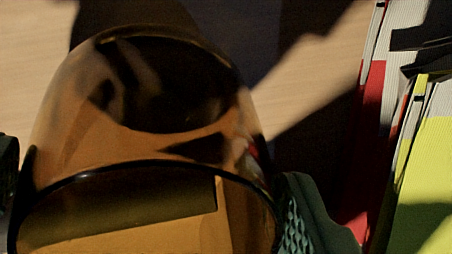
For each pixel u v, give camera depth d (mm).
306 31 180
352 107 212
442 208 188
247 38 179
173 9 166
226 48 180
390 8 165
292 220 128
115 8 162
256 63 188
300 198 129
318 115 213
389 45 175
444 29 172
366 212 252
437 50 164
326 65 193
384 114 188
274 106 205
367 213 237
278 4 170
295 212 127
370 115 200
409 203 179
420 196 177
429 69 152
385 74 174
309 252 114
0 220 199
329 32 182
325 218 123
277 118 211
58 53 172
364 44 188
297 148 227
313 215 123
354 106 211
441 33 173
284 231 132
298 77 196
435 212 189
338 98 207
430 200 182
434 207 186
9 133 195
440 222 196
